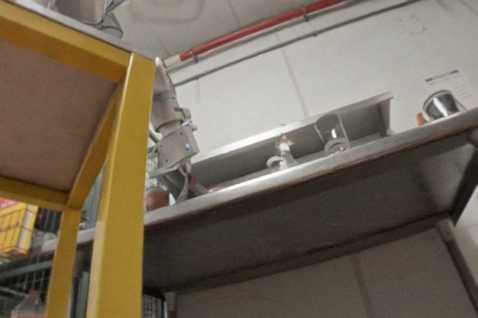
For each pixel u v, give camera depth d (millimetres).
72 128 464
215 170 1571
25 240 1186
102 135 442
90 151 465
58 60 336
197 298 1357
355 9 2085
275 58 2066
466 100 1416
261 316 1225
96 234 254
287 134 1429
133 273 229
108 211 246
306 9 2120
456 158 783
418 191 902
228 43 2354
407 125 1464
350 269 1208
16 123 437
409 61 1672
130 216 256
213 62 2279
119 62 356
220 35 2428
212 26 2358
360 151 668
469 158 794
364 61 1787
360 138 1519
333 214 932
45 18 321
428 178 847
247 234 959
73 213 574
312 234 1030
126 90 335
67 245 533
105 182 277
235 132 1823
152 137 1839
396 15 1915
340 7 2153
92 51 339
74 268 836
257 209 786
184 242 951
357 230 1066
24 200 543
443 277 1065
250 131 1788
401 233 1096
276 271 1213
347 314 1119
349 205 901
